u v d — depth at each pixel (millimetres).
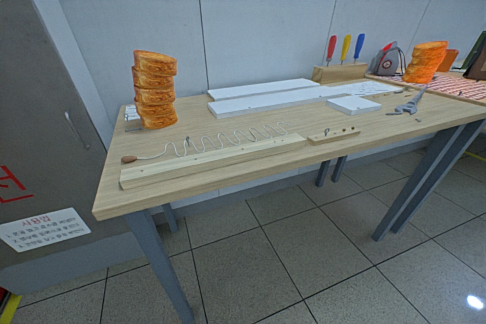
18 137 580
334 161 1557
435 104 706
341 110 673
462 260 1035
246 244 1143
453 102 717
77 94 572
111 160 471
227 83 923
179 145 520
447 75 1036
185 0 706
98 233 876
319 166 1525
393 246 1109
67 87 554
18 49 481
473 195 1402
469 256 1051
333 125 591
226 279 991
